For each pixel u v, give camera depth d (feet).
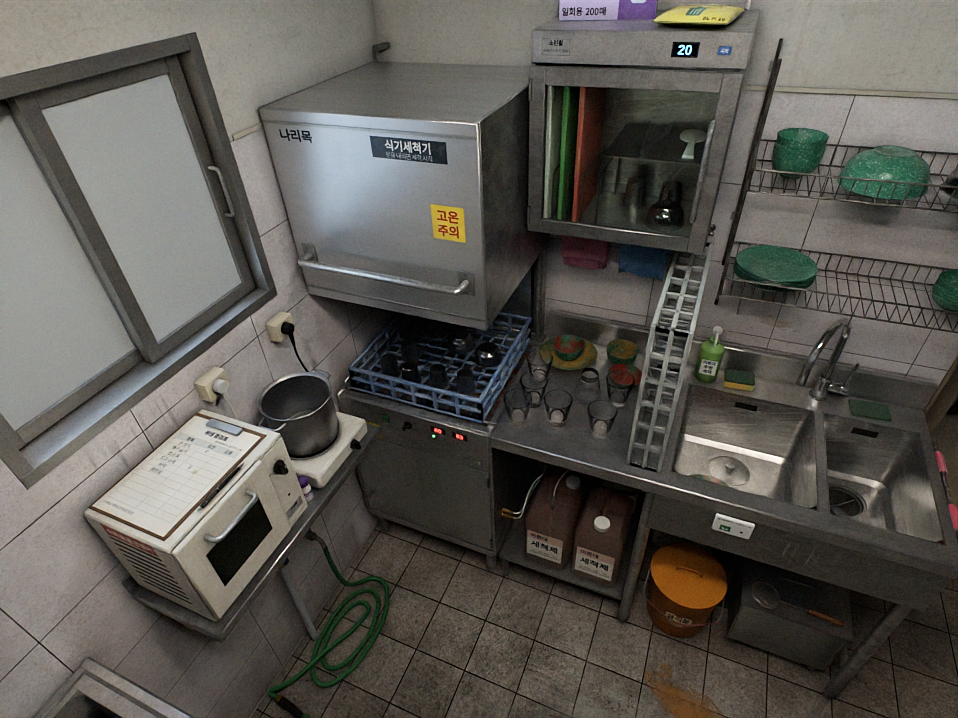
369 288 5.305
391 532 8.286
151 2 3.637
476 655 6.849
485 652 6.871
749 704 6.281
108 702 4.010
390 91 4.775
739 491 5.156
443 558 7.906
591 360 6.618
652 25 4.164
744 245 5.632
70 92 3.436
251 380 5.251
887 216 4.985
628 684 6.506
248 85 4.488
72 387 3.987
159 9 3.695
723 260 5.766
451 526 7.311
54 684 4.054
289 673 6.797
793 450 6.258
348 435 5.435
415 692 6.557
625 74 4.173
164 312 4.415
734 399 6.215
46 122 3.349
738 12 4.074
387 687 6.616
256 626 6.160
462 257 4.655
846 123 4.704
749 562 6.584
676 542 6.932
